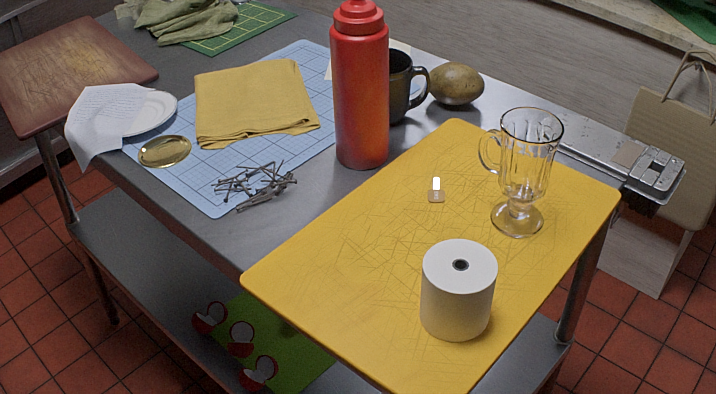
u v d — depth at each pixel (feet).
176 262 4.774
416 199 2.783
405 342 2.194
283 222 2.751
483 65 6.210
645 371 5.368
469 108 3.412
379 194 2.816
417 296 2.356
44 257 6.769
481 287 2.033
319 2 7.398
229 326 4.277
